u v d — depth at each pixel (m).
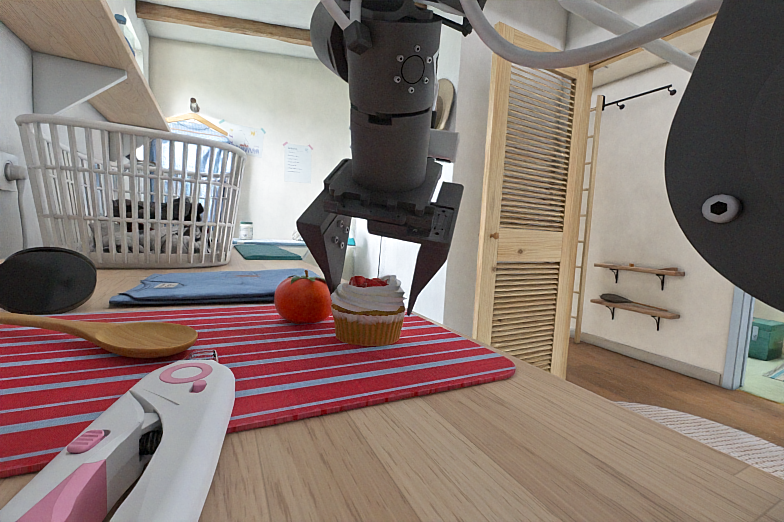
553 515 0.121
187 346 0.231
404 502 0.123
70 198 0.796
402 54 0.193
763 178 0.053
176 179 0.638
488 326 1.771
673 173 0.069
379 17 0.188
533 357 1.993
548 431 0.173
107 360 0.222
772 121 0.052
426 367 0.239
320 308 0.314
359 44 0.182
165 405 0.136
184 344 0.229
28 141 0.563
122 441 0.115
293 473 0.134
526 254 1.860
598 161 3.353
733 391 2.440
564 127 1.921
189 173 1.096
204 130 2.418
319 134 2.868
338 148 2.950
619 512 0.124
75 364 0.214
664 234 2.849
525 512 0.121
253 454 0.144
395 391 0.201
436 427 0.172
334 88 2.890
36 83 0.881
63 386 0.186
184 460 0.106
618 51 0.119
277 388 0.197
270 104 2.678
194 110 2.452
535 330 1.956
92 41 0.810
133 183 0.609
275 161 2.731
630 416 0.193
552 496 0.130
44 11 0.700
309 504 0.120
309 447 0.151
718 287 2.538
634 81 3.073
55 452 0.134
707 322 2.592
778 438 1.857
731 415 2.085
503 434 0.169
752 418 2.062
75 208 0.823
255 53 2.600
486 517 0.118
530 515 0.120
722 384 2.500
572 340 3.476
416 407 0.190
